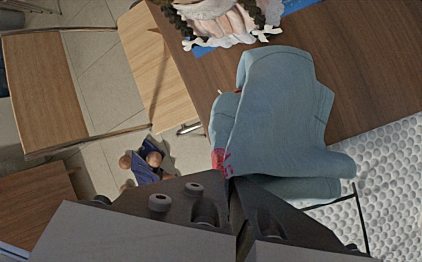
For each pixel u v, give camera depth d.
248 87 0.174
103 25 1.243
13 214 1.145
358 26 0.196
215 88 0.306
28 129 0.508
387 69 0.195
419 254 0.219
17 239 1.129
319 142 0.238
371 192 0.240
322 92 0.236
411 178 0.209
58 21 1.409
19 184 1.207
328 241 0.071
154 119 0.723
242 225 0.080
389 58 0.189
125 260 0.054
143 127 0.719
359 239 0.259
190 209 0.076
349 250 0.067
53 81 0.557
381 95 0.208
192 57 0.307
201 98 0.319
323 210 0.276
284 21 0.237
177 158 1.251
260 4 0.191
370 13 0.181
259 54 0.224
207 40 0.242
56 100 0.560
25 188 1.230
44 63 0.543
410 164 0.207
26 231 1.179
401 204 0.222
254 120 0.137
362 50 0.204
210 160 1.168
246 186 0.108
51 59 0.556
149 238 0.059
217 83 0.302
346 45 0.212
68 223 0.058
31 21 1.559
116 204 0.071
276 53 0.212
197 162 1.204
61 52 0.576
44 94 0.540
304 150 0.182
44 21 1.481
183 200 0.082
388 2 0.163
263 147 0.133
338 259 0.060
